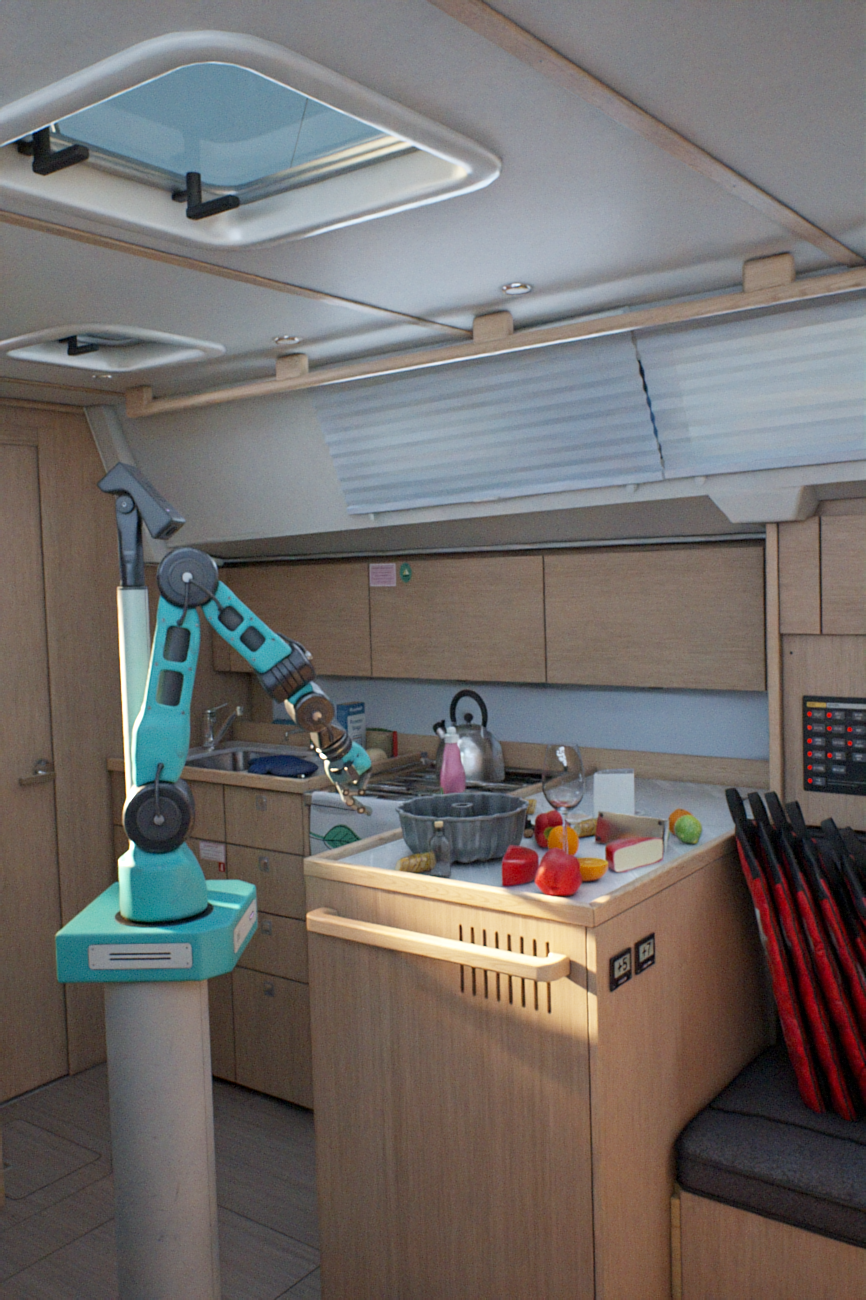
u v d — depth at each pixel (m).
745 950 2.333
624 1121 1.910
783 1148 1.968
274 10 1.071
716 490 2.417
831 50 1.194
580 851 2.260
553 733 3.287
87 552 3.459
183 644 1.884
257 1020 3.208
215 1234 1.947
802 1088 2.103
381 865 2.202
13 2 1.041
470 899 1.964
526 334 2.310
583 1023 1.848
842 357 2.136
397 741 3.436
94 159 1.573
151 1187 1.867
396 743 3.433
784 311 2.158
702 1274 2.022
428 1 1.050
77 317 2.284
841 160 1.526
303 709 1.936
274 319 2.359
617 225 1.785
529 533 3.004
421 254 1.912
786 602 2.455
